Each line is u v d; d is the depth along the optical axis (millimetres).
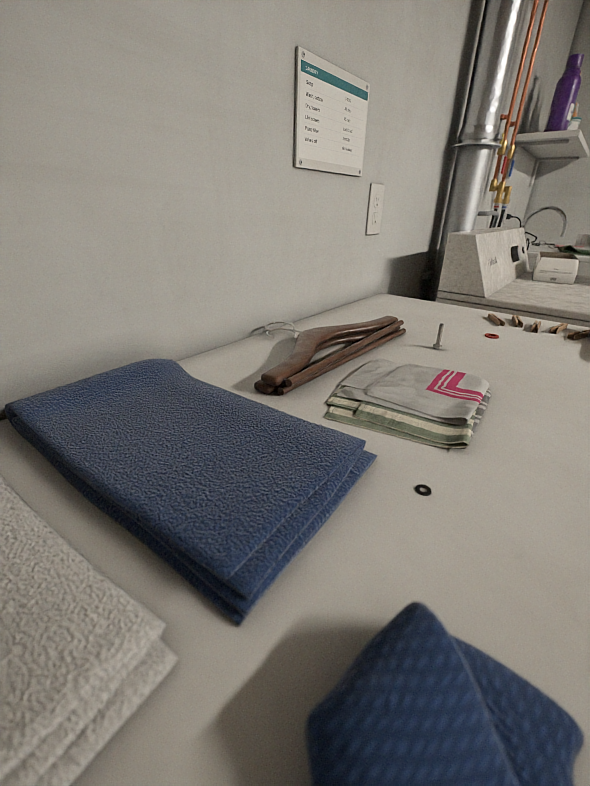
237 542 245
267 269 685
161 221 497
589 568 259
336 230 822
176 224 515
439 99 1025
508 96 1486
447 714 154
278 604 231
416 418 424
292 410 450
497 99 1053
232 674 196
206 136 512
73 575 226
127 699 176
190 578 240
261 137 586
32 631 191
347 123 731
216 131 521
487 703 179
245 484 297
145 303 514
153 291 518
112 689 176
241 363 578
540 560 264
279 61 570
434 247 1333
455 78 1064
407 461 364
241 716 180
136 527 276
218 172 543
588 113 2144
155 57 432
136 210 467
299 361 520
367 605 232
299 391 496
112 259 461
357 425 420
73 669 175
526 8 1352
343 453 334
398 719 150
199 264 565
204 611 226
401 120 901
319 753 149
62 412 386
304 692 189
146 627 200
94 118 402
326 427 387
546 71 1835
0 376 404
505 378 551
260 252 658
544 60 1747
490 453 380
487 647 211
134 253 481
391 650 174
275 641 211
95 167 417
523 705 179
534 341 711
